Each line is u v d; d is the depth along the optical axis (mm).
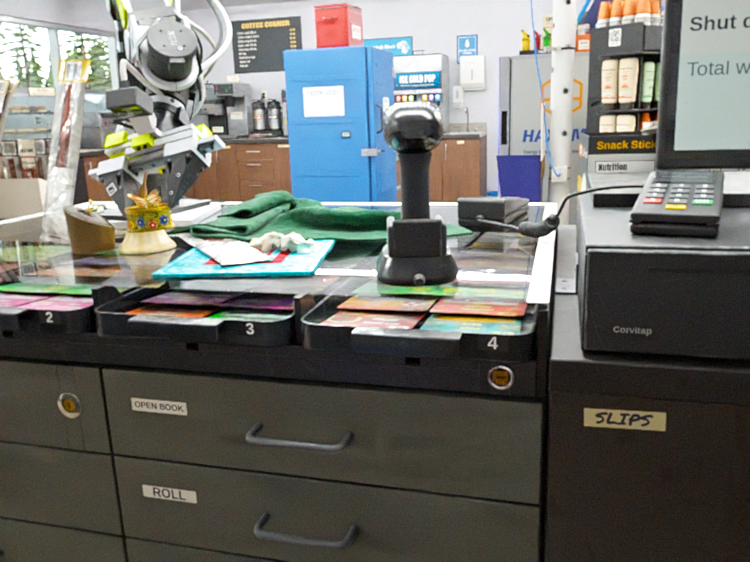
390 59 5176
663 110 837
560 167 2790
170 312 835
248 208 1161
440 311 776
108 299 829
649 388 636
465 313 789
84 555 907
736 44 803
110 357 816
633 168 1109
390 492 755
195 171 856
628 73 2505
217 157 7948
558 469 693
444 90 7307
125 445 842
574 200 3231
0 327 801
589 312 640
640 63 2519
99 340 814
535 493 708
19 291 969
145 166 887
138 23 946
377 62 4824
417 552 765
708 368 619
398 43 7722
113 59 7679
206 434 805
